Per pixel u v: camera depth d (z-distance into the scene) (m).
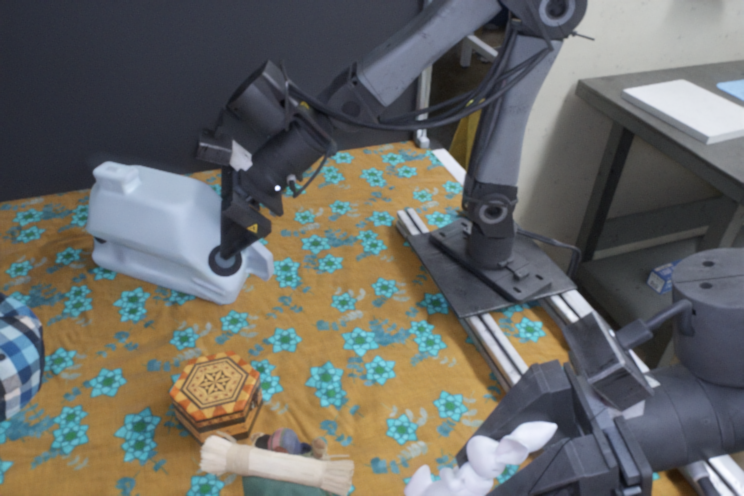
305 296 0.841
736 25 1.705
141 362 0.735
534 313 0.826
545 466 0.349
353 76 0.662
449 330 0.795
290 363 0.741
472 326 0.769
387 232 0.971
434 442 0.656
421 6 1.063
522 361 0.715
